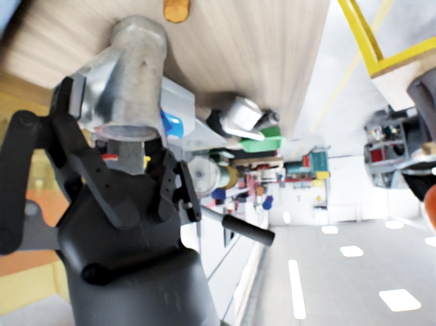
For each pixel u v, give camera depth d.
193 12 0.119
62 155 0.080
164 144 0.144
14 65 0.133
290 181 9.782
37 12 0.088
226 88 0.245
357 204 8.138
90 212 0.067
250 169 1.386
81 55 0.148
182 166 0.154
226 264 1.954
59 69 0.161
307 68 0.191
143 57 0.115
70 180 0.080
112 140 0.411
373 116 2.436
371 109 2.240
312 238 6.960
